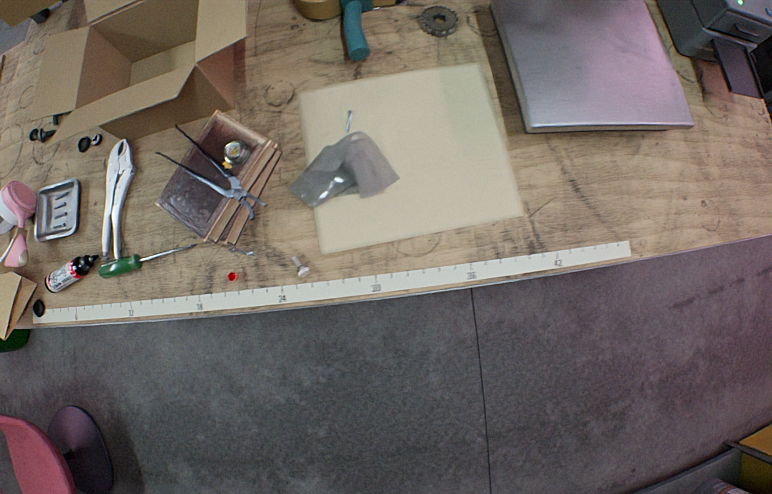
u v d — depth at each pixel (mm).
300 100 605
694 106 599
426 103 601
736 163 584
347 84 607
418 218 578
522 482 1356
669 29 623
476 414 1397
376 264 571
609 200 578
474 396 1406
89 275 576
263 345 1441
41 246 585
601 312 1435
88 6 460
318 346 1439
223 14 450
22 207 534
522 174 585
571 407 1391
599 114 515
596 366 1409
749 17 443
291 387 1421
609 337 1422
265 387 1421
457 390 1411
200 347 1442
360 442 1391
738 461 1208
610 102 518
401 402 1409
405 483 1367
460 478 1365
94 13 467
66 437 1359
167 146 601
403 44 616
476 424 1392
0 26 1730
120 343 1446
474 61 610
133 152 602
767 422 1333
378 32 620
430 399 1408
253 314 1456
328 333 1444
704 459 1330
